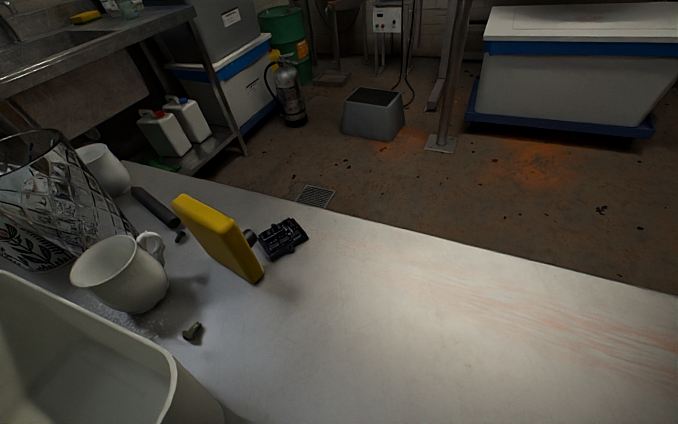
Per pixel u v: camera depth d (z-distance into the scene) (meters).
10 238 0.288
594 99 1.521
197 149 1.788
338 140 2.038
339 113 2.301
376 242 0.305
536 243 1.290
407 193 1.599
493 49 1.526
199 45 1.511
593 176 1.526
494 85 1.662
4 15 1.230
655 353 0.209
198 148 1.794
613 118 1.551
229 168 1.957
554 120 1.673
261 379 0.227
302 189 1.723
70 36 1.338
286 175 1.833
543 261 1.227
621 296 0.239
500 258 0.276
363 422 0.201
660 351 0.210
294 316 0.260
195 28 1.470
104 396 0.228
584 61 1.422
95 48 1.099
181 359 0.245
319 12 2.734
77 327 0.244
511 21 1.585
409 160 1.794
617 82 1.431
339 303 0.263
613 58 1.371
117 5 1.277
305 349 0.239
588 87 1.493
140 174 0.445
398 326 0.243
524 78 1.577
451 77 1.537
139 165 0.463
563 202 1.431
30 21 1.291
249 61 1.945
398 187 1.640
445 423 0.196
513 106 1.705
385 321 0.247
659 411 0.187
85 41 1.320
